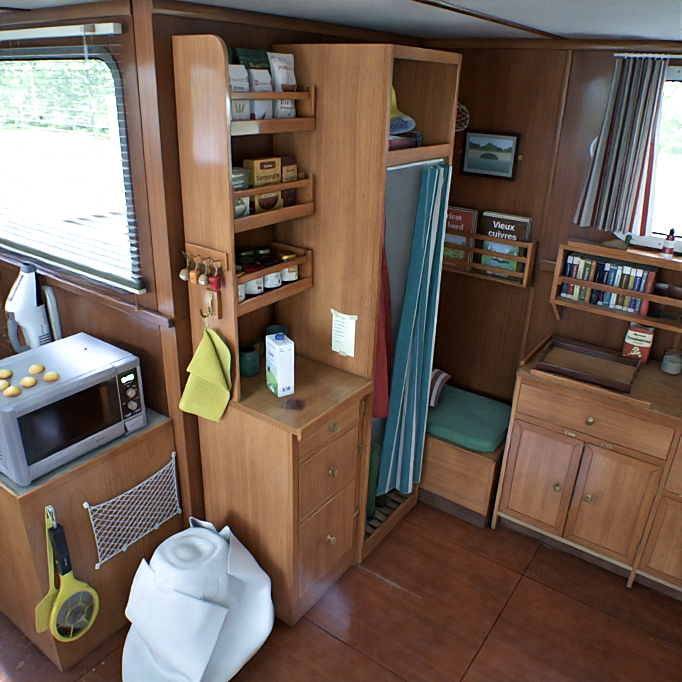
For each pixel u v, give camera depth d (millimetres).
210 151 1634
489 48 2459
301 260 2039
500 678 1970
